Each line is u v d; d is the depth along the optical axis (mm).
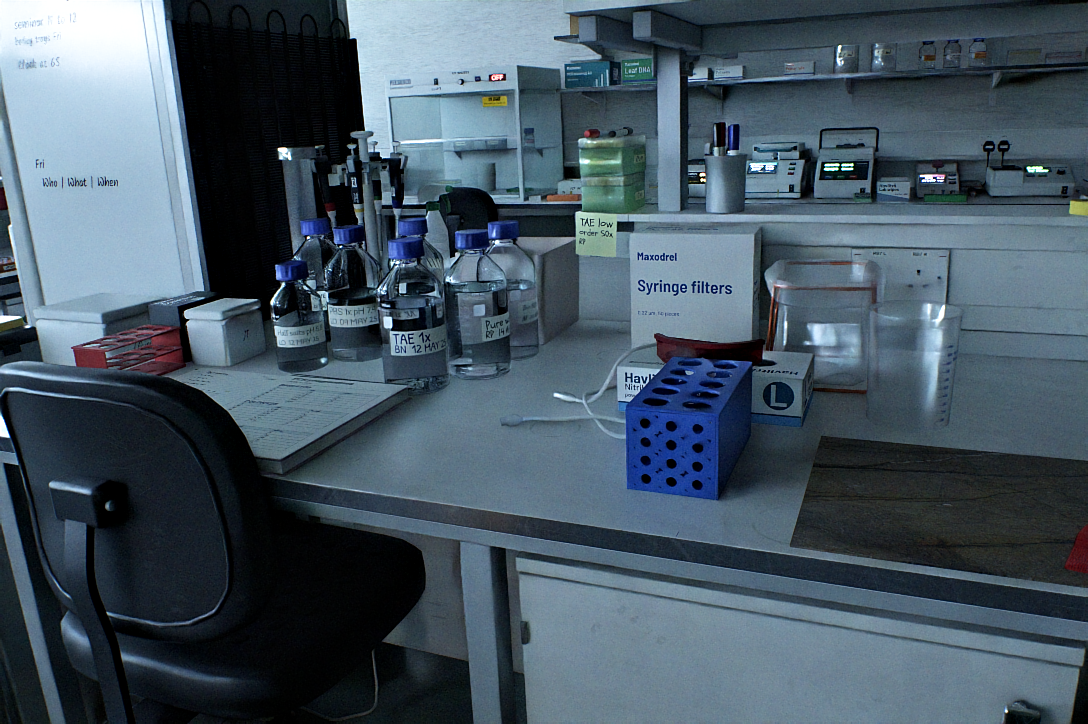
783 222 1404
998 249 1319
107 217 1787
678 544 827
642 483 929
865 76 3736
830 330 1450
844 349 1434
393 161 1727
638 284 1428
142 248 1772
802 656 865
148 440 948
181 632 1022
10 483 1277
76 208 1816
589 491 937
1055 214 1271
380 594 1210
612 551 893
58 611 1367
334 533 1409
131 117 1689
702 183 3965
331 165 1781
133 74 1658
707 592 885
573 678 985
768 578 832
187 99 1640
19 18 1735
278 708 1054
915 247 1364
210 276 1728
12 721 1454
